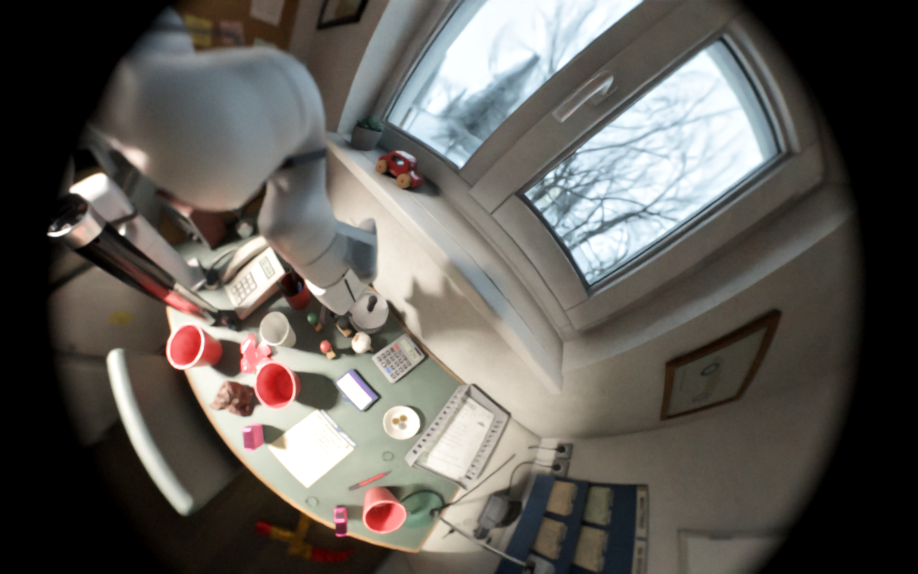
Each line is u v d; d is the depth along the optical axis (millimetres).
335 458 200
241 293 188
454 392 518
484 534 178
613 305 262
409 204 269
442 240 272
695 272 107
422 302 440
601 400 300
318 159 60
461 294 359
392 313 535
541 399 425
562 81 88
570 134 146
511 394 484
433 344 530
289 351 267
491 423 525
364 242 164
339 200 405
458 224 334
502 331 282
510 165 239
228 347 135
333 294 181
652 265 170
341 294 200
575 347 355
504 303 295
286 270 333
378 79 162
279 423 160
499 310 276
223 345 125
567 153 180
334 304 196
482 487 336
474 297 274
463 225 344
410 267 393
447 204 355
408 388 442
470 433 448
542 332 342
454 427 433
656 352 163
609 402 286
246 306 193
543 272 327
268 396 151
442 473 319
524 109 160
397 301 503
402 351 476
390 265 429
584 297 298
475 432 459
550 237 281
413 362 480
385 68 138
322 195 84
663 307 169
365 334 402
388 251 404
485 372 477
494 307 271
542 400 425
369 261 160
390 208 259
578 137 144
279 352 244
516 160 227
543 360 295
